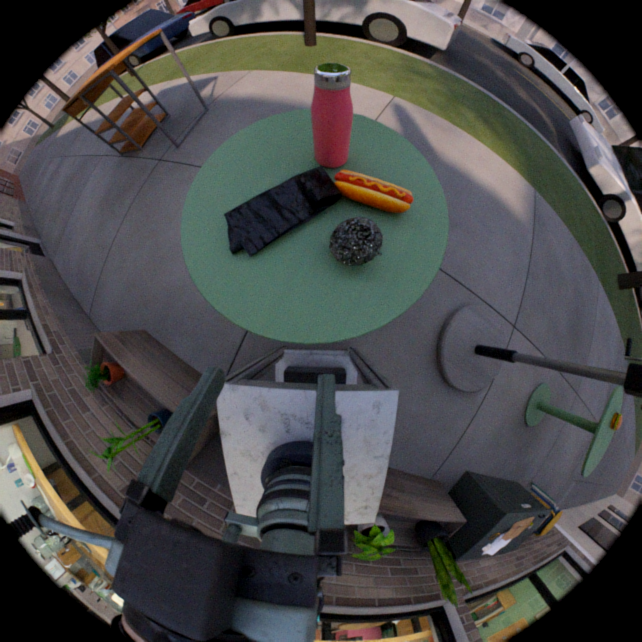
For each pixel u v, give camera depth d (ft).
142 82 1.937
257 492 1.351
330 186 1.098
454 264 3.497
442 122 3.426
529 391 3.422
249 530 0.805
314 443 0.311
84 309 3.881
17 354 4.092
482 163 3.405
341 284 1.239
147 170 3.756
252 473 1.350
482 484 2.932
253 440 1.345
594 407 3.194
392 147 1.211
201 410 0.377
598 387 3.188
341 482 0.249
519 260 3.412
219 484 2.549
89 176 3.915
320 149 1.051
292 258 1.249
